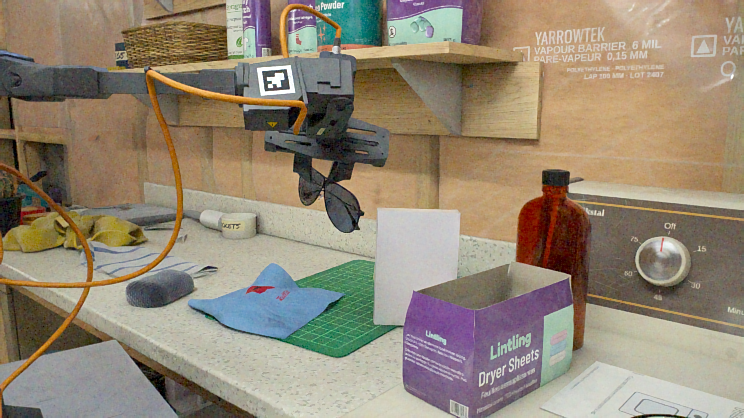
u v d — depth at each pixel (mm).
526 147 1097
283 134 699
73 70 541
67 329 2024
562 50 1029
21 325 1907
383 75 1276
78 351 903
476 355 525
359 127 722
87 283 643
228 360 819
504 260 1137
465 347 528
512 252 1123
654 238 717
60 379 810
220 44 1533
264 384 749
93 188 2357
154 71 548
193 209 1839
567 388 599
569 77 1040
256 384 749
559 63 1049
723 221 691
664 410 554
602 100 1015
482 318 529
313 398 713
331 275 1222
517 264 683
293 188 1554
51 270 1264
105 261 1288
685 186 925
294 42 1287
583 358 675
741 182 878
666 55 929
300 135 722
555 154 1068
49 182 2962
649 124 949
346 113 616
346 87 598
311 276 1215
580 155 1040
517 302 563
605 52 1000
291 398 713
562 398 579
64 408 732
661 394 585
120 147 2171
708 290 690
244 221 1559
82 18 2252
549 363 610
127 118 2105
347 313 999
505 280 693
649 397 579
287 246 1484
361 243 1381
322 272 1244
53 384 795
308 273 1246
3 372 829
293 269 1276
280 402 703
